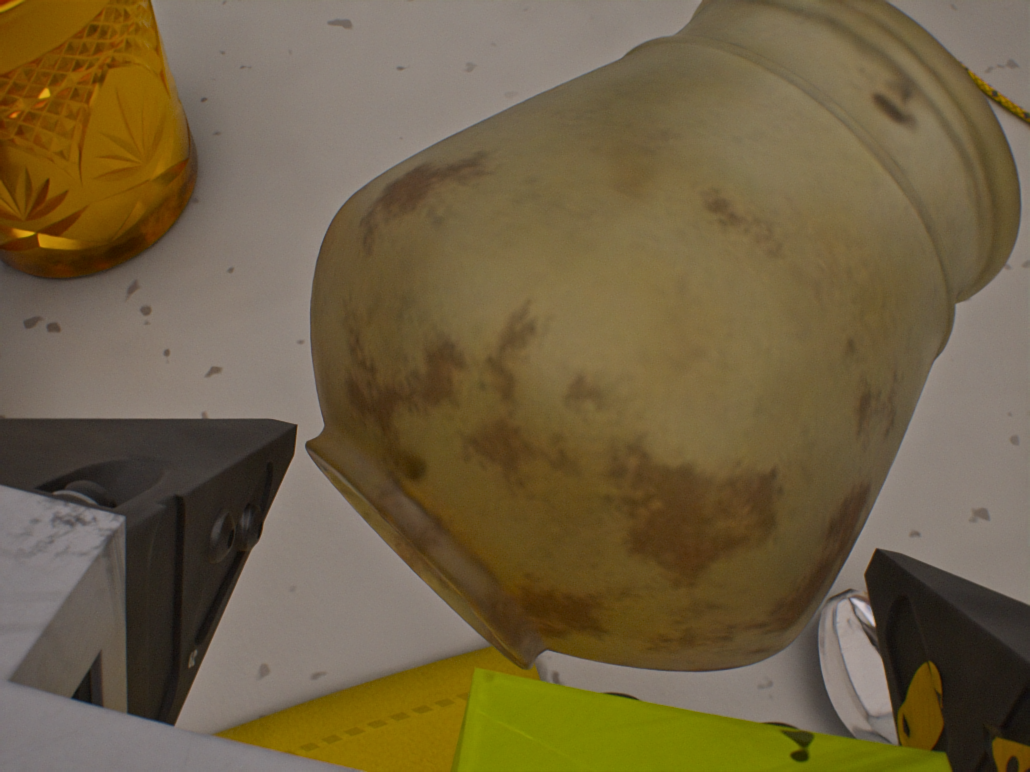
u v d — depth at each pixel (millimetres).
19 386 285
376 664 249
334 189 319
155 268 304
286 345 292
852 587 259
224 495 110
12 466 89
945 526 267
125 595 82
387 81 341
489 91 339
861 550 263
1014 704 98
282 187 319
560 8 360
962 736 107
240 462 114
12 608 67
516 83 341
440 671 246
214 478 104
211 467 107
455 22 356
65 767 55
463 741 51
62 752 56
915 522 267
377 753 236
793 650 251
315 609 255
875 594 142
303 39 351
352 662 249
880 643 136
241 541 123
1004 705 100
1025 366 291
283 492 270
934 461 276
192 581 103
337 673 247
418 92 339
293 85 341
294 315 296
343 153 326
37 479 87
